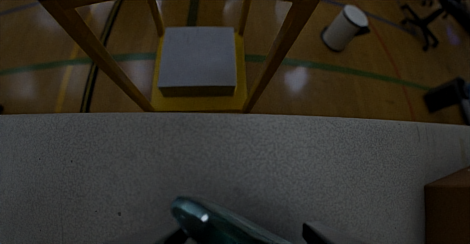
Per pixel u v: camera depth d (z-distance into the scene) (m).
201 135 0.122
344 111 0.999
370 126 0.142
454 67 1.439
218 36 0.710
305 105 0.970
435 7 1.794
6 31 0.833
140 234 0.062
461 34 1.809
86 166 0.106
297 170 0.125
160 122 0.120
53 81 0.816
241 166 0.121
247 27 1.045
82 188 0.103
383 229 0.122
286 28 0.290
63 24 0.206
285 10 1.128
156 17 0.681
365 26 0.846
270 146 0.126
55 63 0.840
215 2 1.068
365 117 1.013
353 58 1.113
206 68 0.670
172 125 0.121
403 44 1.286
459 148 0.160
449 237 0.100
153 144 0.117
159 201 0.109
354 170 0.131
